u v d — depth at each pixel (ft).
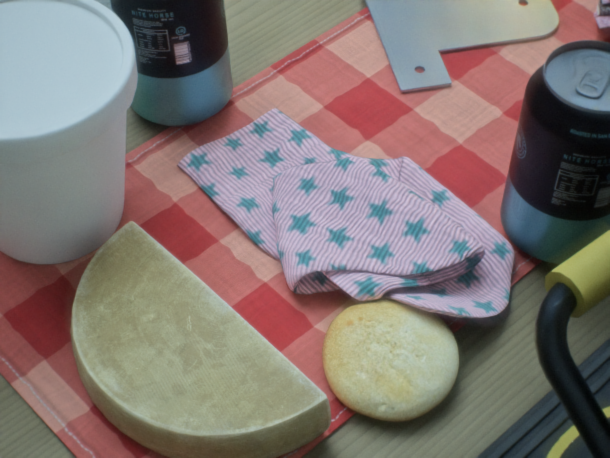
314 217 1.910
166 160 2.080
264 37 2.300
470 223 1.932
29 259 1.910
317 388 1.656
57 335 1.835
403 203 1.905
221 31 2.022
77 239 1.886
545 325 1.339
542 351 1.338
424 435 1.731
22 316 1.859
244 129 2.115
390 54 2.247
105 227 1.921
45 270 1.916
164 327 1.727
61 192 1.773
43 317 1.857
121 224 1.980
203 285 1.775
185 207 2.005
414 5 2.341
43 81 1.724
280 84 2.206
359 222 1.902
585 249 1.385
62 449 1.712
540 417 1.663
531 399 1.772
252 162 2.058
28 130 1.645
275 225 1.931
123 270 1.800
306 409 1.635
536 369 1.807
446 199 1.972
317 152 2.053
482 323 1.862
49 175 1.731
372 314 1.795
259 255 1.939
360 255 1.863
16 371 1.793
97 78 1.729
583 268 1.355
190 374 1.674
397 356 1.742
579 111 1.683
